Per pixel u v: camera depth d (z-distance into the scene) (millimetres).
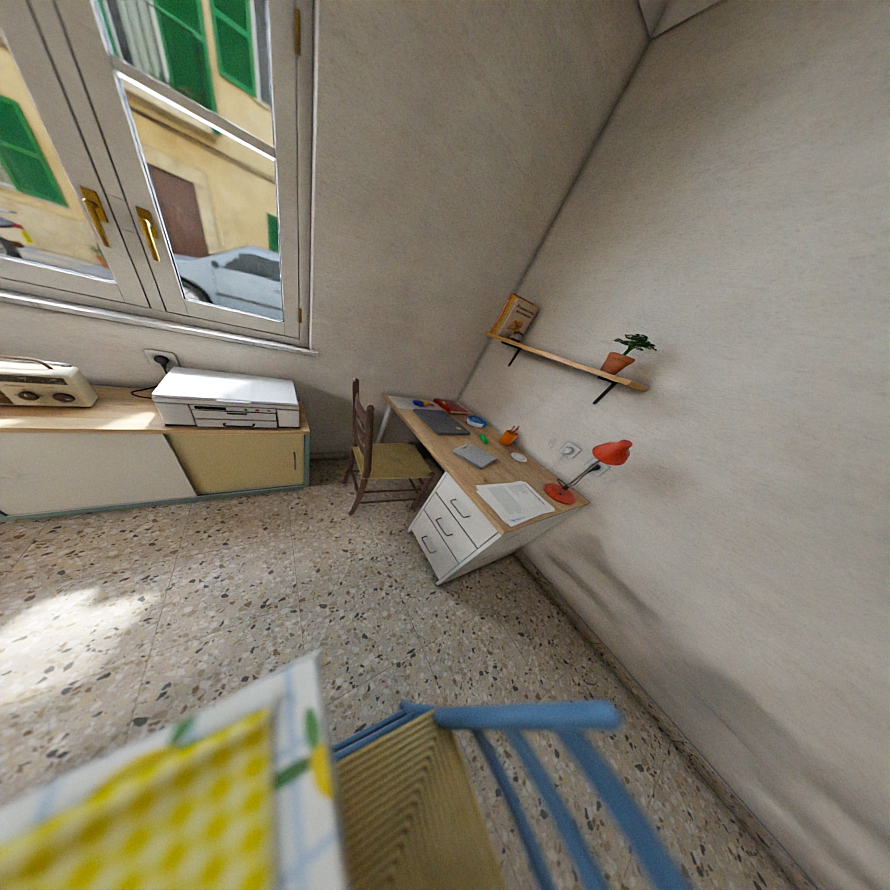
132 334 885
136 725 631
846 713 646
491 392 1611
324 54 634
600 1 748
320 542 1218
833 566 644
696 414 832
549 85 837
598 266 1039
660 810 783
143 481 977
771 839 763
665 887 253
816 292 633
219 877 226
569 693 985
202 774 266
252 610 906
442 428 1294
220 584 944
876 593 600
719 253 762
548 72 814
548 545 1348
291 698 336
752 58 685
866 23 557
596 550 1139
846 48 577
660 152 854
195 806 251
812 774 697
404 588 1148
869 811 630
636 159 909
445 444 1186
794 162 644
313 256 925
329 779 292
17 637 693
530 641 1114
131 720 635
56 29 518
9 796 515
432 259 1095
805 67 621
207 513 1170
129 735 616
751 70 688
